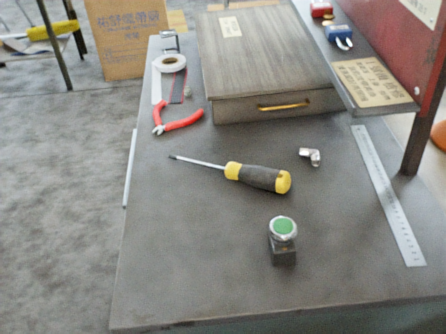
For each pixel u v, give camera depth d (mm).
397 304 501
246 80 771
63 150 2145
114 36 2487
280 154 706
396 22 597
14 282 1551
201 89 884
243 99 749
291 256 526
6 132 2302
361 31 733
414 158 623
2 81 2758
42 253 1646
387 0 619
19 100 2556
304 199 623
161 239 583
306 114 786
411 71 567
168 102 852
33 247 1672
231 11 1031
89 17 2394
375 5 664
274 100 758
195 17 1017
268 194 636
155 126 792
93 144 2167
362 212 597
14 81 2747
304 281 518
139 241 583
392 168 662
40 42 2613
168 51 1032
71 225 1749
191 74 936
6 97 2596
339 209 604
